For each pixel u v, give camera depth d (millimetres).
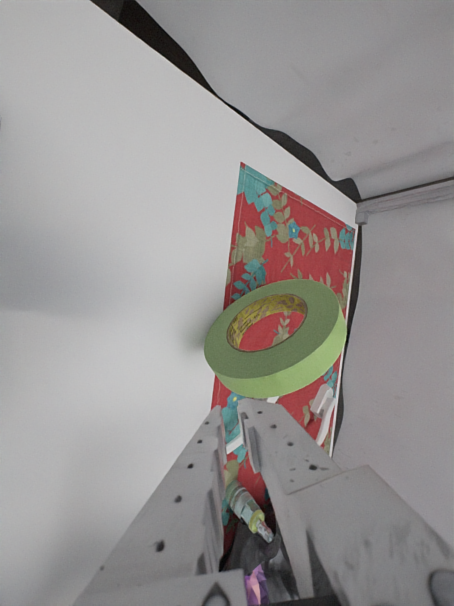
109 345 196
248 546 261
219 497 71
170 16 196
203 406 259
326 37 183
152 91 204
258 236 292
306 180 345
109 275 192
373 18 169
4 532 163
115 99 187
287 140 564
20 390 163
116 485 207
